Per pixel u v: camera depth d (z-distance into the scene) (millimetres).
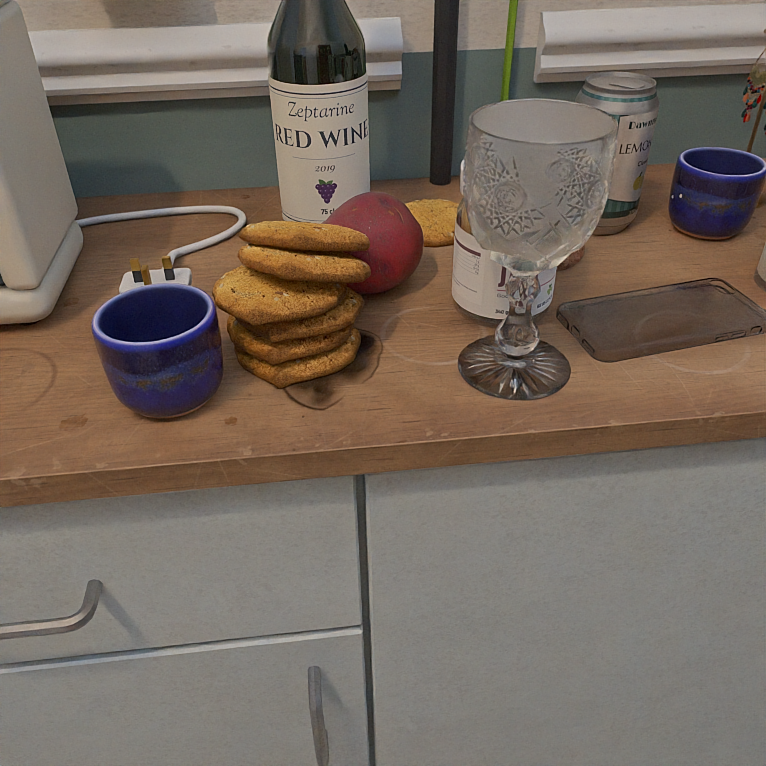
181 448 417
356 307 472
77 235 580
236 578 493
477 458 432
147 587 488
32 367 483
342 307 463
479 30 664
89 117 670
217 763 637
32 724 567
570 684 626
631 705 661
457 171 742
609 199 602
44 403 452
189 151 699
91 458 411
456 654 578
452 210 645
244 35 632
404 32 657
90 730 582
